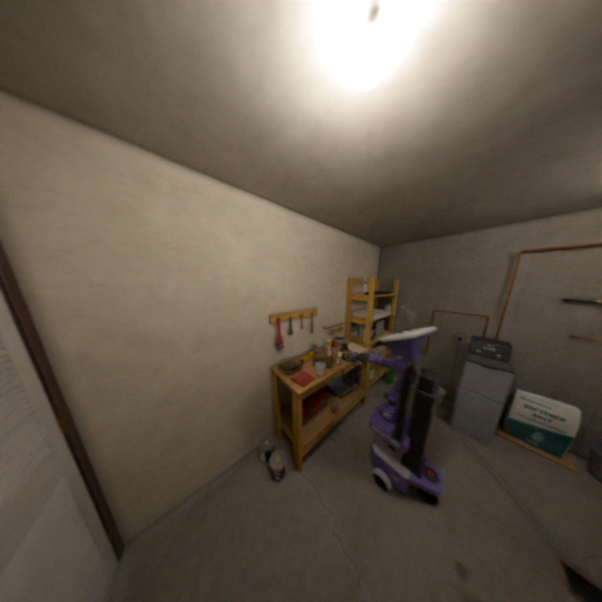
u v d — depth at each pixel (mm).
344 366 1499
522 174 893
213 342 1103
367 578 853
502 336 1736
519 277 1595
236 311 1178
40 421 608
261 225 1202
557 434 1432
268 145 724
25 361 591
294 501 1152
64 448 686
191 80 494
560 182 958
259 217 1182
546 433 1477
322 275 1765
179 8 365
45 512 572
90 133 652
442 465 1392
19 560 482
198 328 1028
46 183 606
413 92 519
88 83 504
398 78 484
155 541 967
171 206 850
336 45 419
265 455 1375
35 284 623
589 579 857
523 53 429
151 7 364
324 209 1337
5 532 456
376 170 874
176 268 905
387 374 2483
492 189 1035
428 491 1066
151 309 862
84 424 766
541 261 1486
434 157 781
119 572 863
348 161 813
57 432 667
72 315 693
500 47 419
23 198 581
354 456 1457
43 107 576
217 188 977
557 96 526
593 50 423
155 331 887
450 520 1067
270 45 420
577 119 597
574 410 1372
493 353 1603
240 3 357
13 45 425
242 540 974
